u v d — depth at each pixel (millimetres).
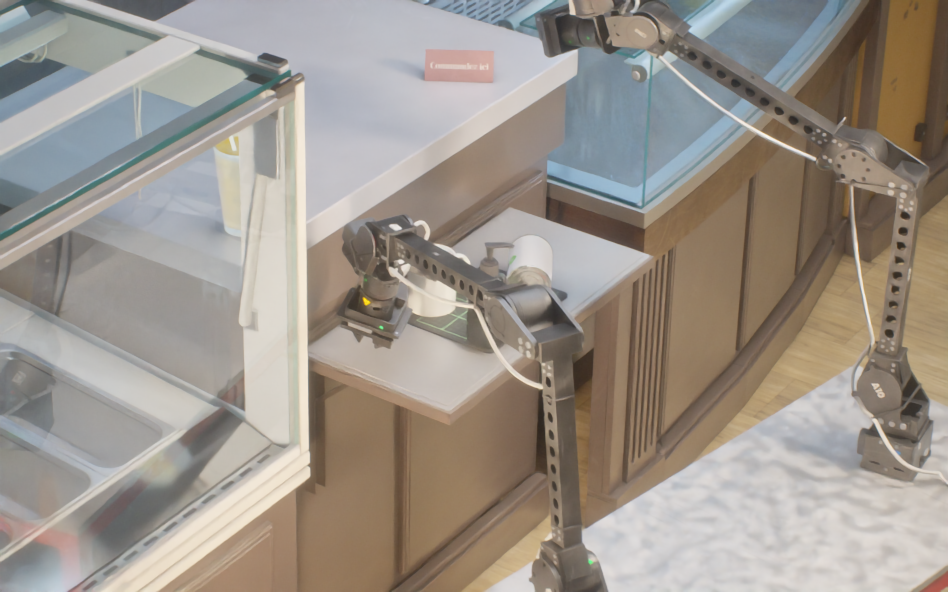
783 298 5912
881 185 4159
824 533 4238
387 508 4807
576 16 4272
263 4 4956
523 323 3766
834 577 4136
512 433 5133
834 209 6135
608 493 5223
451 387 4257
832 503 4311
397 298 4246
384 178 4383
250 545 4130
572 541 3838
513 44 4825
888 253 6306
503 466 5143
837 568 4156
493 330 3804
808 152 5796
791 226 5786
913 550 4202
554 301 3786
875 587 4115
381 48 4799
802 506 4302
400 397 4243
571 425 3776
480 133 4604
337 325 4422
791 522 4262
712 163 5083
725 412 5605
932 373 5840
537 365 5172
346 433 4606
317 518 4609
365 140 4480
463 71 4682
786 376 5816
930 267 6251
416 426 4807
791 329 5910
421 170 4475
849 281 6186
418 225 4565
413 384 4261
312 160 4413
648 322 5131
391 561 4879
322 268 4348
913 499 4326
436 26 4887
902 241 4218
